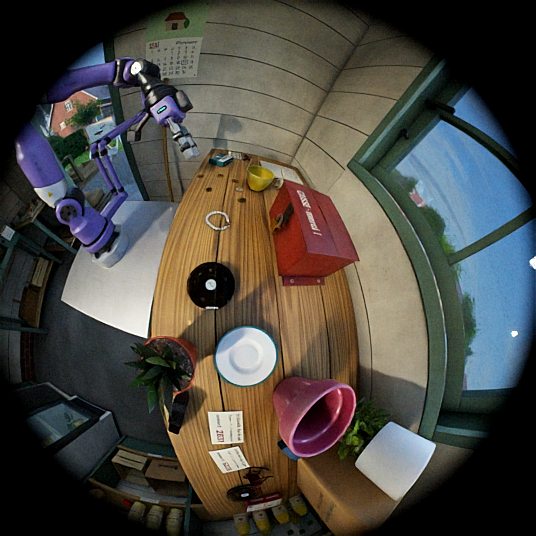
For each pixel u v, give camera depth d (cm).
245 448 11.9
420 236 17.5
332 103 25.1
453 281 9.0
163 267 22.9
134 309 22.8
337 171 38.0
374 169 26.8
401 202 21.2
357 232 34.2
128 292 23.5
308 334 27.2
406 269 19.3
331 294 33.7
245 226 33.2
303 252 20.8
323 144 41.2
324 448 7.1
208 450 9.7
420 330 13.8
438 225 780.4
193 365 12.4
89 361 35.9
